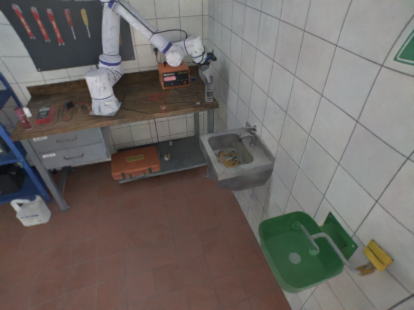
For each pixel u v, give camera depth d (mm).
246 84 1668
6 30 1817
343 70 867
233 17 1659
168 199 2351
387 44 704
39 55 1932
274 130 1424
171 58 1602
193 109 1951
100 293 1704
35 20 1802
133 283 1761
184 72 2116
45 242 1999
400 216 764
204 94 2114
